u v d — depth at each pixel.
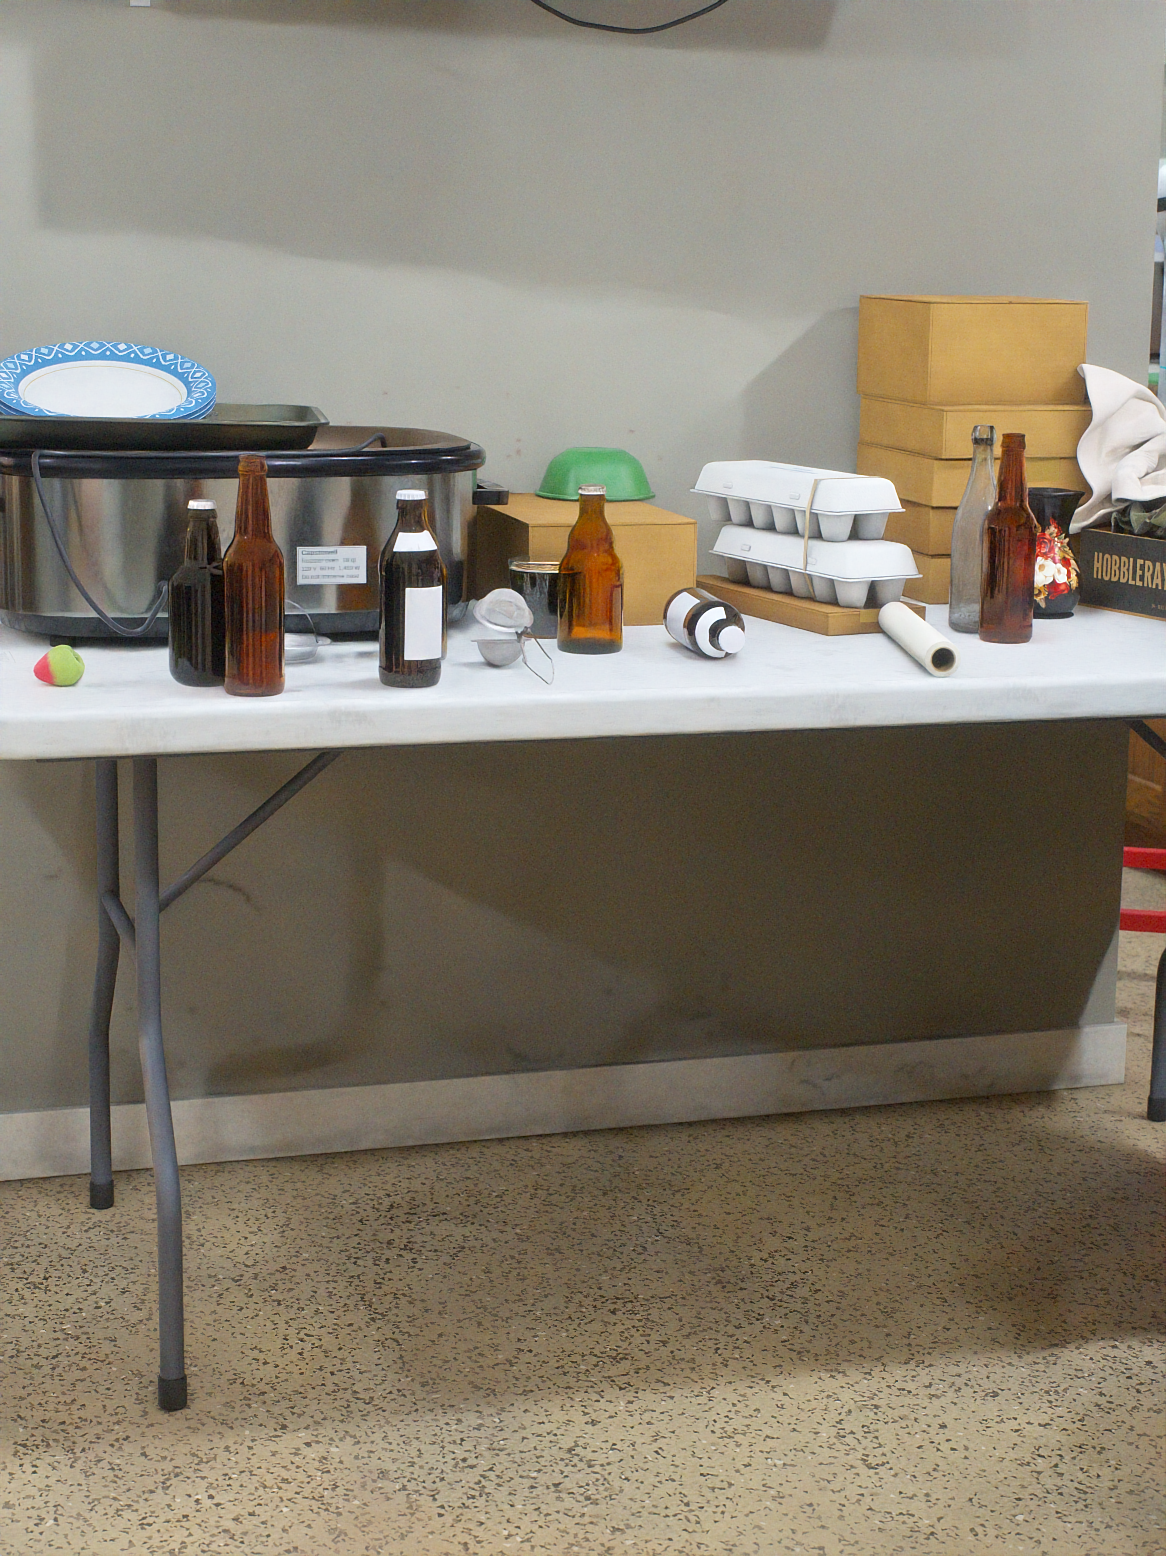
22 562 3.007
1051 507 3.334
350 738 2.737
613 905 3.744
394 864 3.641
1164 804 5.099
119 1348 3.040
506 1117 3.741
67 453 2.960
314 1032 3.652
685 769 3.738
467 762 3.644
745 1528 2.646
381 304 3.496
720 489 3.412
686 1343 3.078
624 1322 3.134
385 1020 3.678
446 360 3.534
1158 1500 2.715
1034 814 3.908
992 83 3.683
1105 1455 2.813
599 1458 2.791
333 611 3.055
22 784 3.476
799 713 2.862
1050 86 3.708
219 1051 3.618
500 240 3.526
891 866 3.857
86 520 2.976
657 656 3.036
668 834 3.748
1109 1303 3.208
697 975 3.800
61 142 3.343
